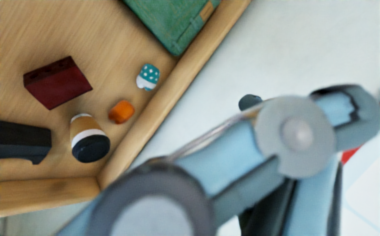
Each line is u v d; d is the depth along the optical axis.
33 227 0.663
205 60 0.396
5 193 0.308
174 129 0.420
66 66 0.252
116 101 0.387
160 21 0.316
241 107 0.110
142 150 0.459
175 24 0.342
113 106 0.390
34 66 0.258
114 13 0.286
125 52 0.336
